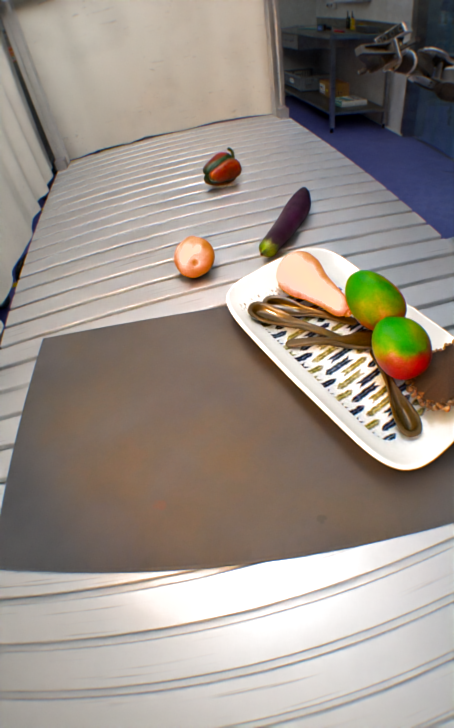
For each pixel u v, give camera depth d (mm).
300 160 876
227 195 790
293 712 244
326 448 391
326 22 3149
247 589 313
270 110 1175
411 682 236
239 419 428
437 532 318
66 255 720
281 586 311
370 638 269
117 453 418
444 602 284
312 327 470
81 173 1036
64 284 653
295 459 388
